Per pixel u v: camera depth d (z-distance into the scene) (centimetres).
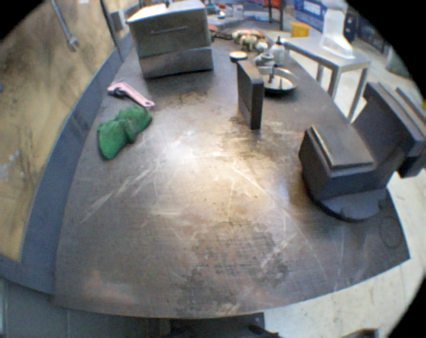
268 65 61.3
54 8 27.5
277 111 52.0
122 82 68.3
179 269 34.1
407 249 27.0
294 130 47.5
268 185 40.5
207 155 46.3
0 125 25.0
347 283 27.7
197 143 48.7
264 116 51.3
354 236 31.9
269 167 42.7
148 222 39.5
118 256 36.5
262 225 36.4
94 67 60.2
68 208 43.7
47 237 35.8
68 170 46.3
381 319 76.8
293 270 31.2
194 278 33.0
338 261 30.3
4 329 19.4
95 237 39.1
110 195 44.0
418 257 89.0
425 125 19.5
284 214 36.8
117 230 39.4
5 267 22.4
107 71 69.1
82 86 53.7
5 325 20.2
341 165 27.3
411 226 103.8
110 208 42.3
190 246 36.1
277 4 512.7
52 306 35.2
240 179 42.0
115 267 35.4
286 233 34.9
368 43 331.2
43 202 36.2
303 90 56.8
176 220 39.1
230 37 86.4
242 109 51.2
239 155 45.3
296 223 35.5
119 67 81.0
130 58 87.5
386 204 33.6
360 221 32.5
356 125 30.6
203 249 35.5
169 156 47.6
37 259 31.3
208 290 31.6
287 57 71.5
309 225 34.9
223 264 33.7
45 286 30.8
